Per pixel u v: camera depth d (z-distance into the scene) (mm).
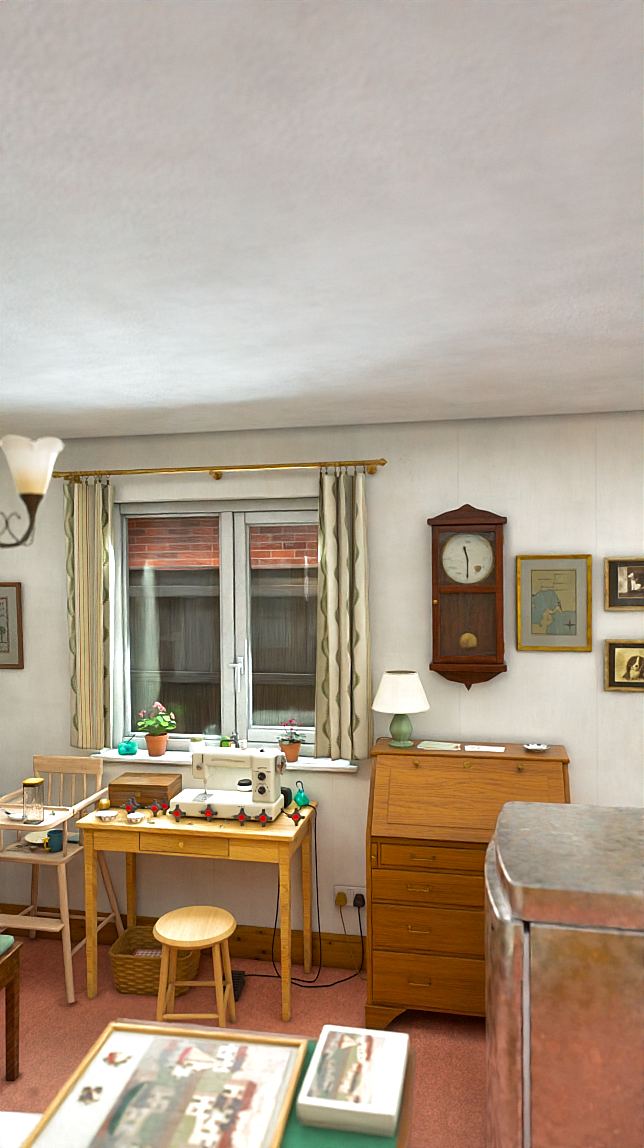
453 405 3017
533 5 873
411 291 1771
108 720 3599
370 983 2966
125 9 873
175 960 3005
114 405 2959
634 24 905
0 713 3792
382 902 2954
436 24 902
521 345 2210
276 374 2512
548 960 1922
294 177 1251
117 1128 1485
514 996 1942
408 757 3097
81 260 1577
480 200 1335
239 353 2265
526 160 1205
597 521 3200
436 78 1001
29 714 3759
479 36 923
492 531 3160
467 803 2946
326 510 3304
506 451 3272
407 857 2926
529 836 2296
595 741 3213
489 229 1450
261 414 3157
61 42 927
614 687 3183
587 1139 1908
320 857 3465
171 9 874
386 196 1318
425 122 1100
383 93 1032
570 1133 1916
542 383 2669
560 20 897
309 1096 1522
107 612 3612
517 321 1994
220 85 1012
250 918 3538
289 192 1301
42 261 1580
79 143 1146
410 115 1083
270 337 2111
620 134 1135
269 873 3516
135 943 3475
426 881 2912
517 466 3264
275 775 3186
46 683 3737
